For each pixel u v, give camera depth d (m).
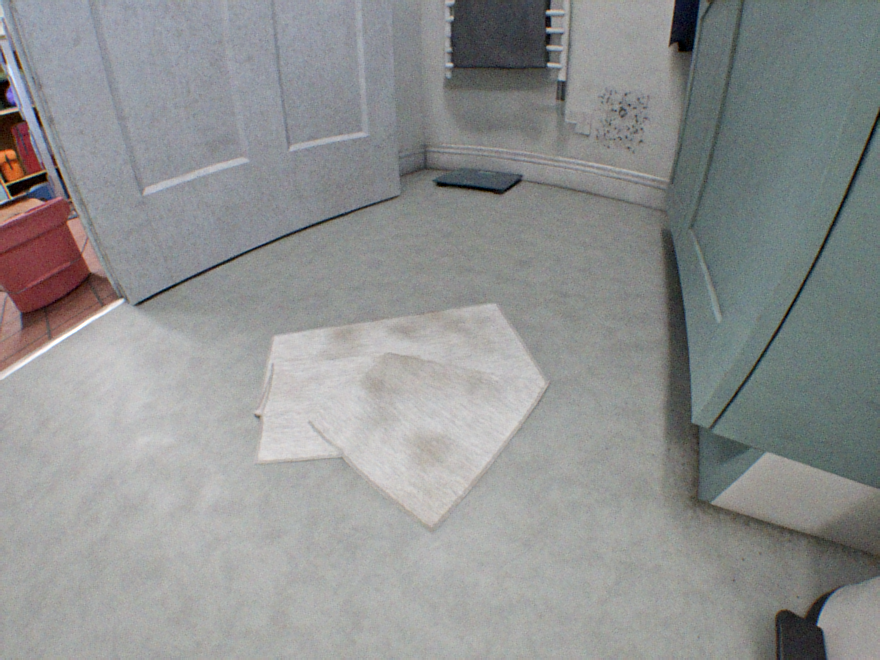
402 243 0.780
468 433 0.364
